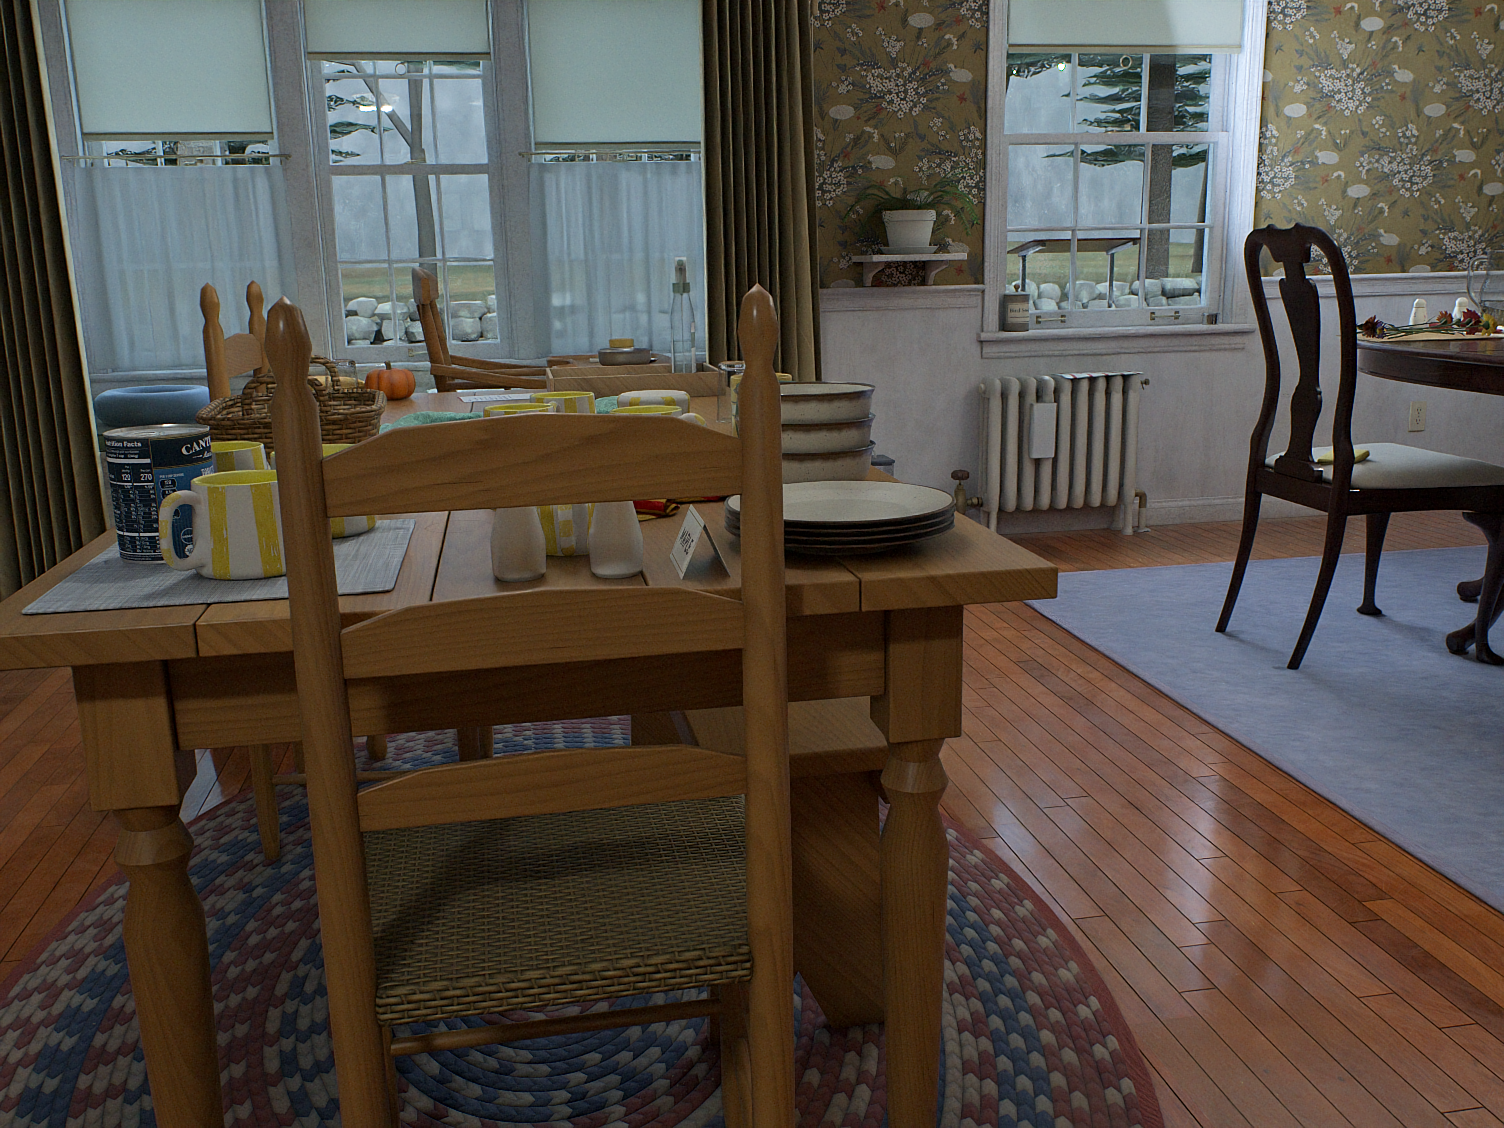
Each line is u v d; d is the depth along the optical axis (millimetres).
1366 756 2645
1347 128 4750
